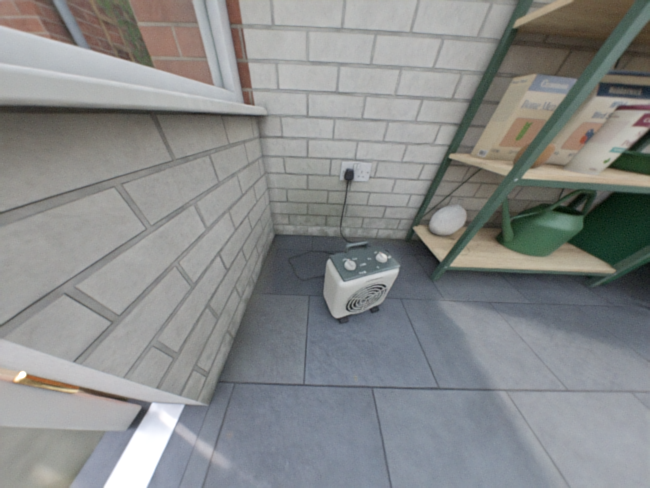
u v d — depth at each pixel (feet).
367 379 1.541
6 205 0.422
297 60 1.791
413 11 1.561
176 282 0.990
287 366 1.597
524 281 2.603
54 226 0.508
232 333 1.719
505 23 1.590
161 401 1.268
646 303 2.348
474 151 2.091
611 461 1.188
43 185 0.482
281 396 1.423
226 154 1.470
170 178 0.918
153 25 1.635
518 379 1.579
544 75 1.507
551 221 2.212
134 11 1.576
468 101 1.982
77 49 0.613
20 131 0.437
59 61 0.570
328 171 2.552
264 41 1.704
